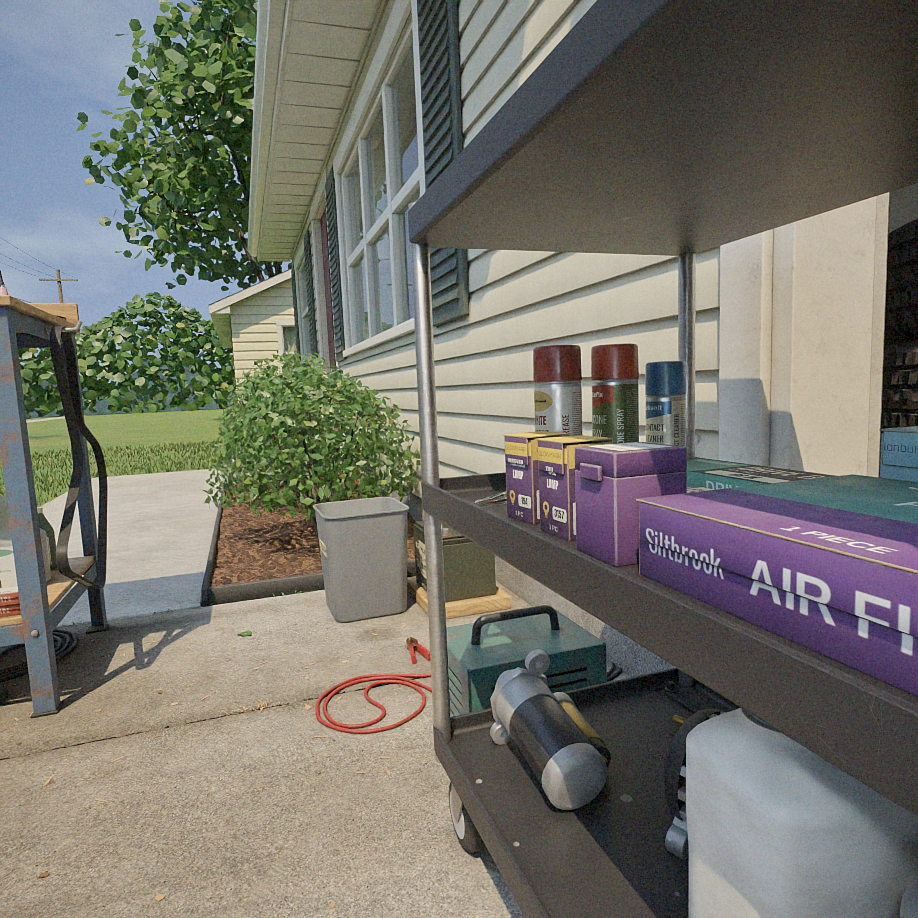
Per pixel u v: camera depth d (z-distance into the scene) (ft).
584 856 2.146
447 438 8.095
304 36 10.228
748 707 0.985
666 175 1.872
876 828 1.196
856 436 3.127
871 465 3.189
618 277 4.246
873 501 1.353
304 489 7.639
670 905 1.931
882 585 0.928
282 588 6.763
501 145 1.687
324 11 9.590
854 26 1.107
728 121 1.496
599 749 2.544
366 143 12.016
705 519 1.280
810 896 1.179
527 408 5.678
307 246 19.944
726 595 1.250
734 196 2.119
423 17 7.291
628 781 2.538
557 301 5.061
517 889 2.007
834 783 1.208
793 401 2.972
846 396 3.079
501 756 2.746
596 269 4.431
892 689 0.927
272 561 7.759
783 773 1.227
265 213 19.945
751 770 1.262
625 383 2.769
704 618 1.064
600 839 2.222
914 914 0.949
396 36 8.740
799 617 1.086
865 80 1.315
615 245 2.802
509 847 2.202
